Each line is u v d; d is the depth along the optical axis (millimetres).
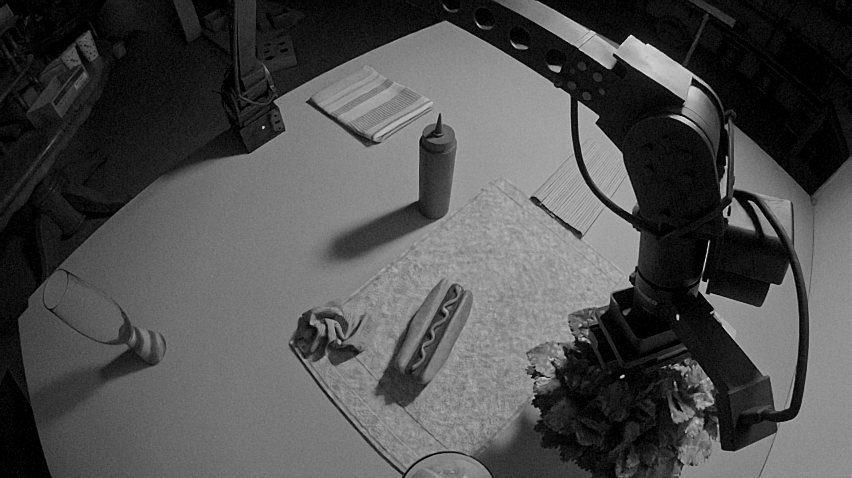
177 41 2591
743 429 123
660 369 279
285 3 2811
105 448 378
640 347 240
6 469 353
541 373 339
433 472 286
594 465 265
